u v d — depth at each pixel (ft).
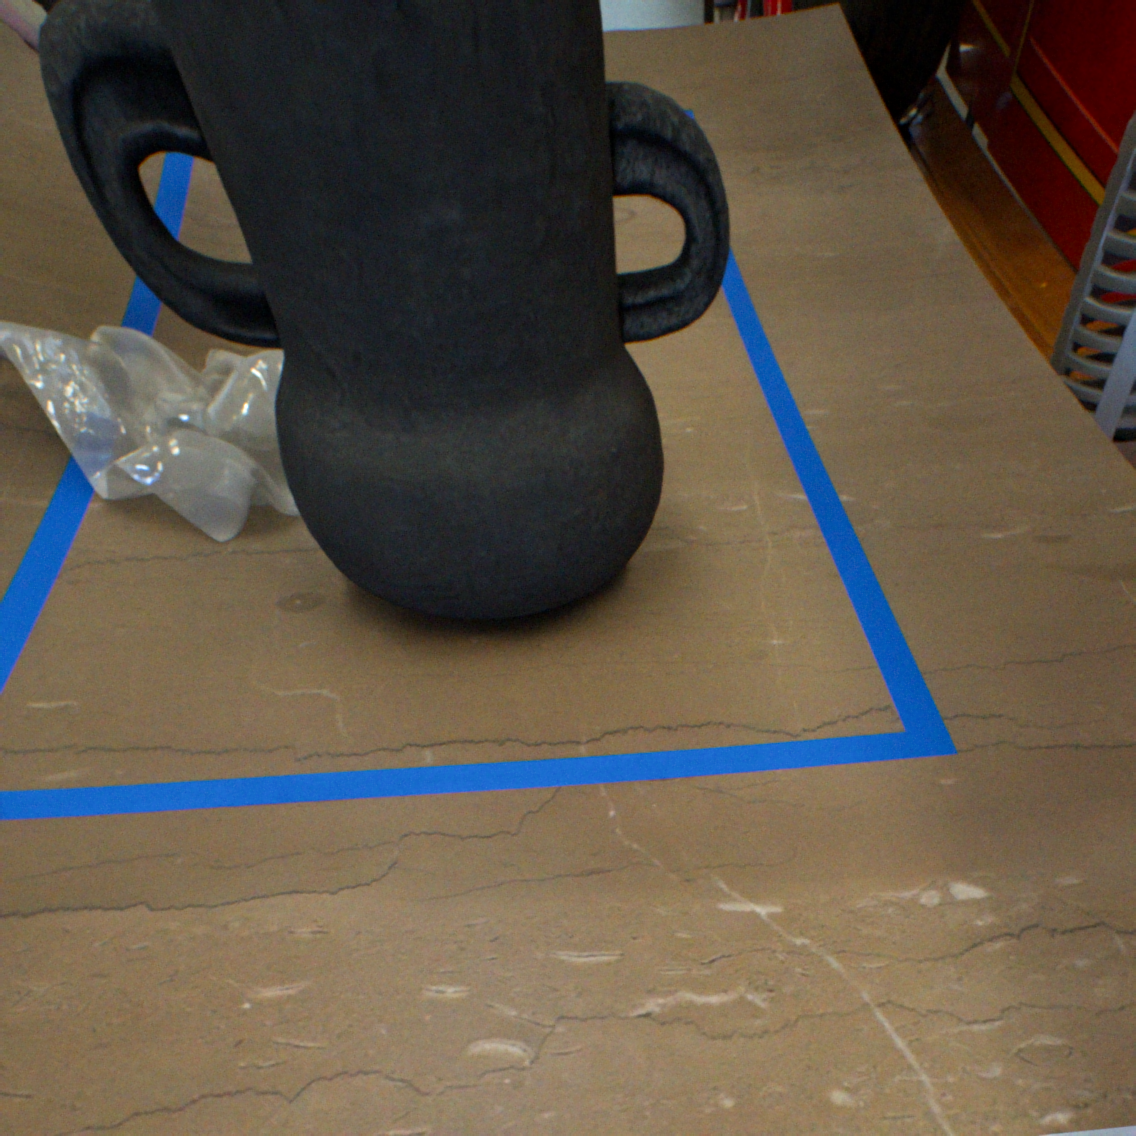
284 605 1.862
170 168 3.185
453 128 1.273
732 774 1.546
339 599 1.875
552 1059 1.204
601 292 1.501
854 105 3.701
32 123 3.180
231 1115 1.158
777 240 3.089
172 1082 1.188
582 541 1.637
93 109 1.453
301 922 1.352
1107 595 1.853
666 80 3.906
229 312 1.573
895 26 5.131
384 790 1.525
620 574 1.925
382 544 1.593
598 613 1.839
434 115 1.263
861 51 5.273
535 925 1.347
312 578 1.923
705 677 1.709
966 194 5.506
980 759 1.558
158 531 2.031
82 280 2.715
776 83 3.858
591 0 1.353
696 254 1.569
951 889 1.380
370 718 1.642
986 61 5.901
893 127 3.566
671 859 1.427
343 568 1.715
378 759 1.574
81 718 1.643
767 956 1.307
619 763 1.564
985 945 1.313
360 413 1.496
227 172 1.399
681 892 1.385
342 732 1.618
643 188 1.510
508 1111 1.157
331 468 1.548
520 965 1.301
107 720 1.640
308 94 1.261
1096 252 3.015
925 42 5.234
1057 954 1.301
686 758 1.570
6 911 1.369
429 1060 1.205
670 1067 1.194
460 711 1.653
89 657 1.753
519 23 1.265
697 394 2.453
